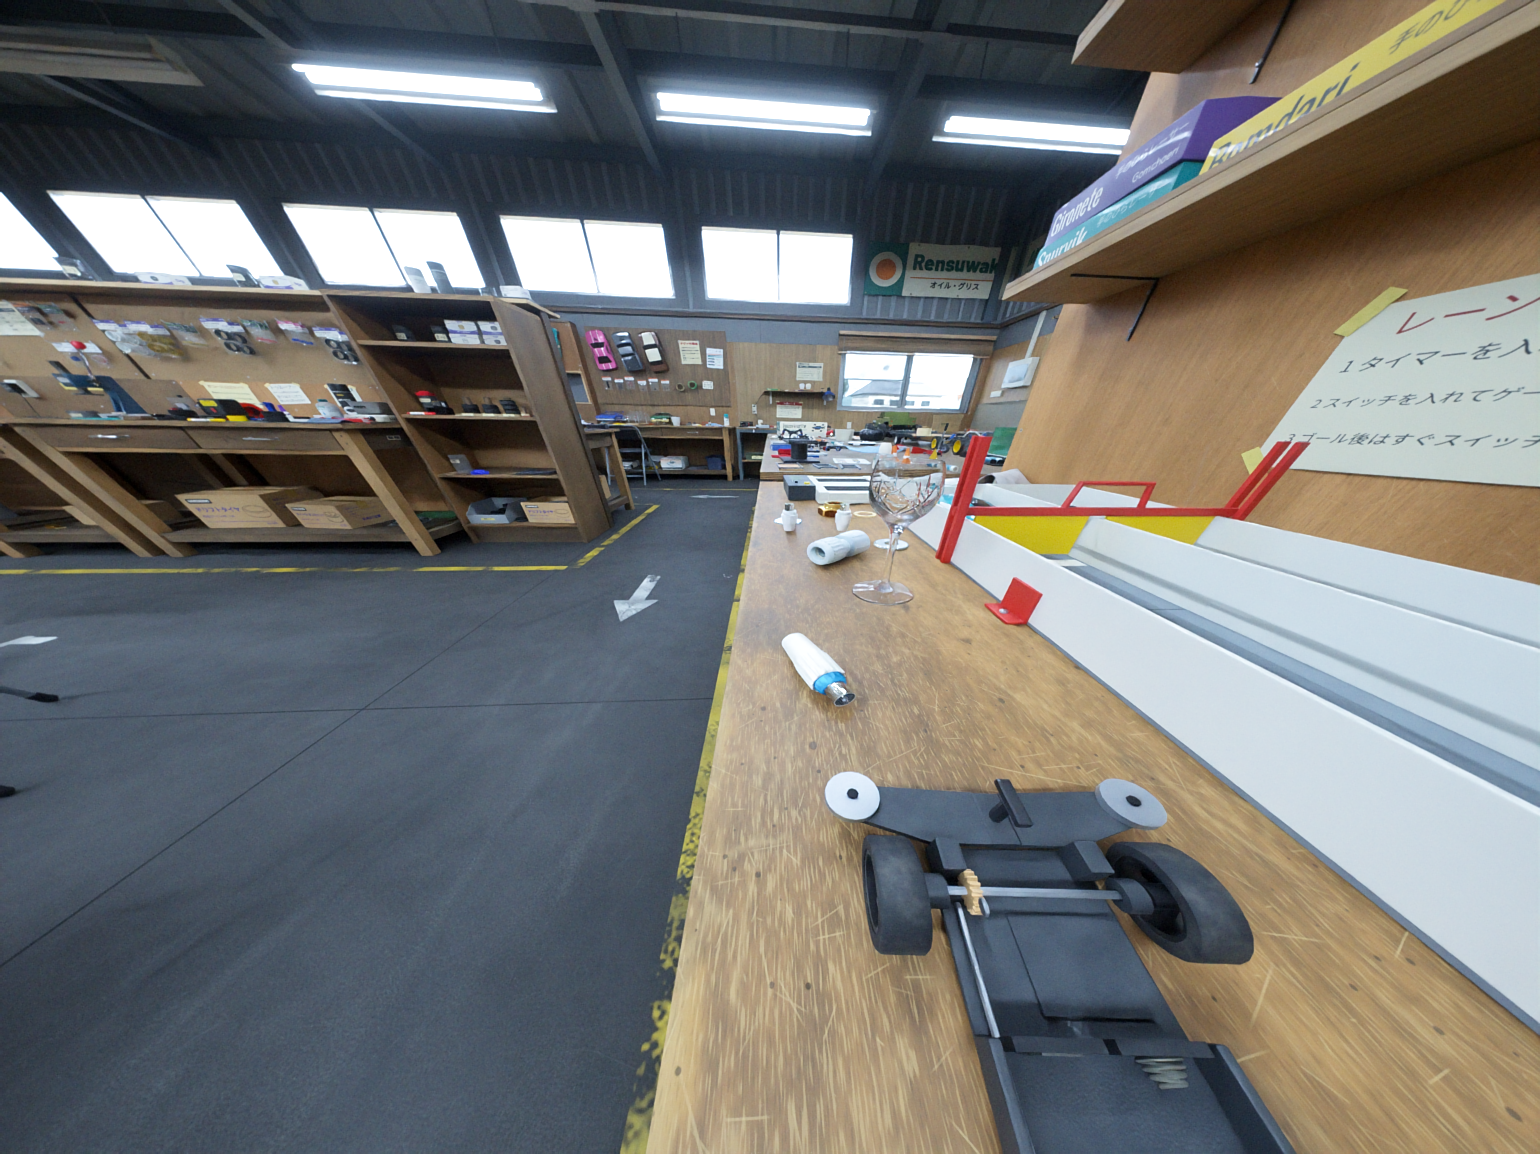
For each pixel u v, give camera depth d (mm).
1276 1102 69
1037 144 2291
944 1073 71
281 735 862
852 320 3976
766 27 2311
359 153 3076
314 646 1189
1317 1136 66
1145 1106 66
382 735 867
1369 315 289
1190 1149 62
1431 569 224
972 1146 64
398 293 1459
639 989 490
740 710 159
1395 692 166
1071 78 2588
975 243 3664
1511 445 234
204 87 2693
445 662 1125
